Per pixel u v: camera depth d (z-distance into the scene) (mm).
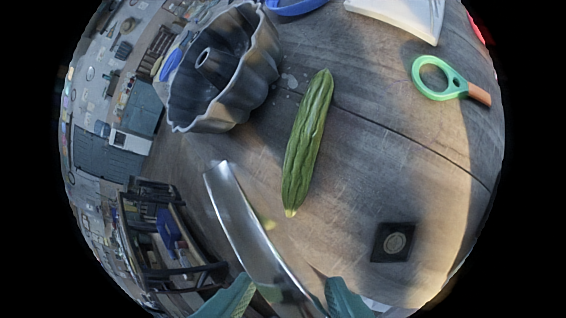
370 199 172
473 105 110
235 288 70
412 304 65
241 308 55
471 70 110
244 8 270
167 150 2207
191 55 353
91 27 668
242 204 114
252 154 279
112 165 2337
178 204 1556
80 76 1103
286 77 284
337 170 202
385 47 202
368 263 146
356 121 205
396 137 173
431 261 96
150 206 1424
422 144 154
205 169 1568
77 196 1155
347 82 224
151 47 2186
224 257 1187
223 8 593
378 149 182
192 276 1022
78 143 1436
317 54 262
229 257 1161
